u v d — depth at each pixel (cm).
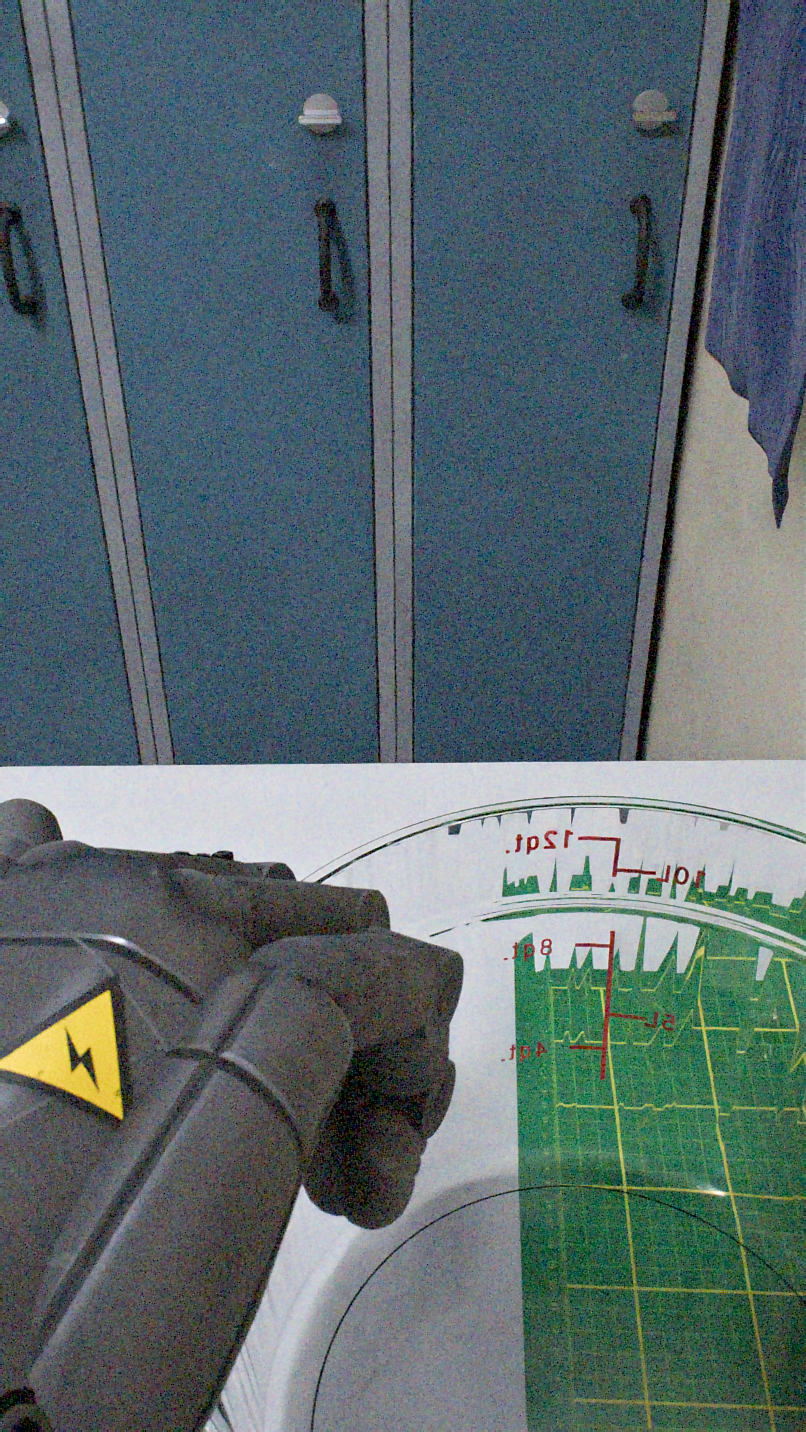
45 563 152.1
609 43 119.9
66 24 118.9
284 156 125.7
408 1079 20.1
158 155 125.6
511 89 122.2
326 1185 22.0
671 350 137.1
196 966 16.1
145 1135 14.3
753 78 84.8
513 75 121.5
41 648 159.1
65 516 148.5
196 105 123.0
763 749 115.2
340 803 86.5
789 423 77.1
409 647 159.1
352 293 133.5
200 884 17.4
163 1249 13.5
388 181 127.1
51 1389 12.5
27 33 119.4
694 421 141.0
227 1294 13.7
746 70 86.2
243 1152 14.4
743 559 121.4
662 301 134.0
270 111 123.3
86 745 167.9
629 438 142.9
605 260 131.5
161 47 120.0
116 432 142.4
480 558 151.8
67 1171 14.1
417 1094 20.3
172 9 118.2
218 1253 13.8
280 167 126.2
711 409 133.3
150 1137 14.3
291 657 159.9
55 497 147.1
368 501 147.4
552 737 167.2
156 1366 13.0
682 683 148.2
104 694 163.2
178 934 16.3
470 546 150.8
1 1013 15.3
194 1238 13.7
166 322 135.2
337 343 136.6
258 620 156.8
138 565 152.3
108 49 120.1
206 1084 14.7
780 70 73.6
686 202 128.2
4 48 120.1
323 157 125.7
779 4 79.9
